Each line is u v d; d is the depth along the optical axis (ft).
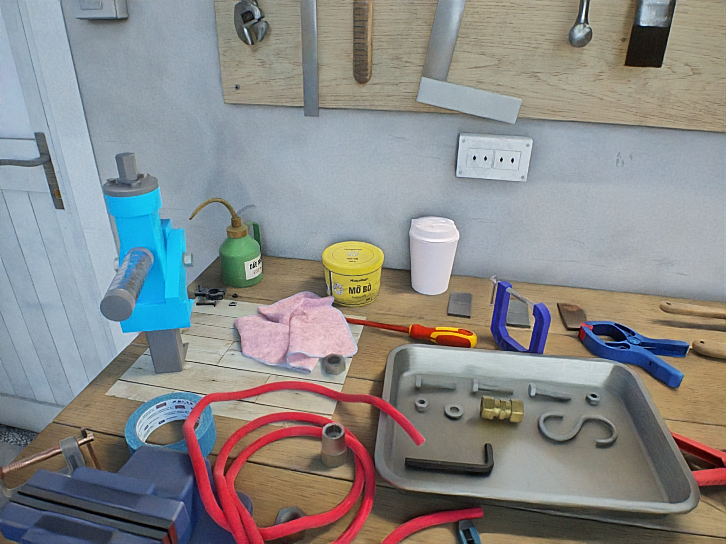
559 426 2.040
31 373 5.037
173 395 2.020
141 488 1.285
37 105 3.274
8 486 1.730
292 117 2.969
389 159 2.973
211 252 3.556
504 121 2.556
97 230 3.657
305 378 2.304
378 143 2.940
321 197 3.180
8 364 5.052
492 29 2.475
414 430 1.831
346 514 1.676
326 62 2.716
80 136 3.306
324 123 2.948
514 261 3.120
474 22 2.477
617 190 2.786
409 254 3.246
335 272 2.775
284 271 3.247
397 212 3.124
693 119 2.474
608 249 2.959
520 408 2.011
